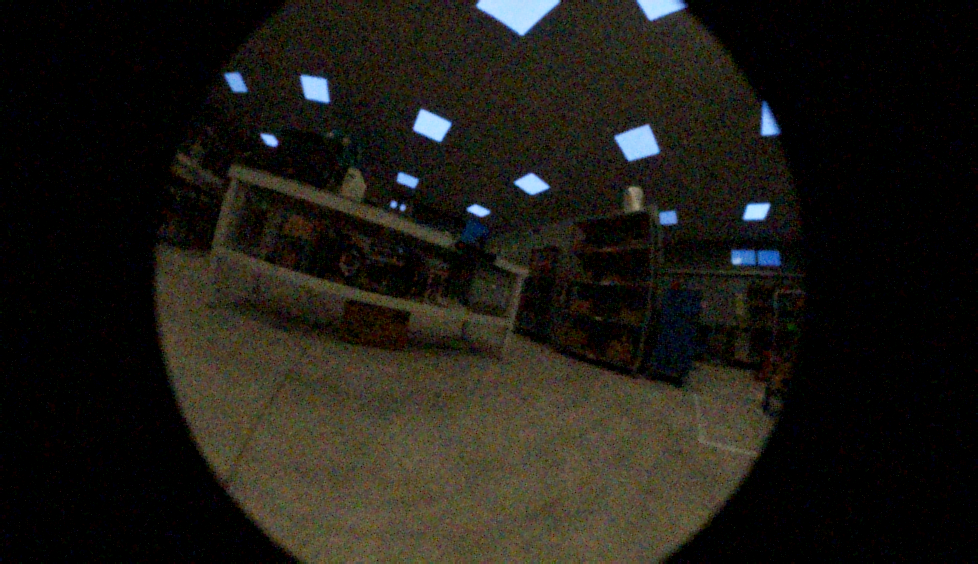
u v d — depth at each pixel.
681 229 2.990
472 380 1.051
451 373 1.081
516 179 3.843
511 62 1.370
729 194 1.267
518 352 1.972
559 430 0.631
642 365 1.574
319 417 0.359
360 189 1.324
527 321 3.467
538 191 4.050
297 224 1.951
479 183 4.354
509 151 3.030
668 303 1.350
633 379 1.349
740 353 1.264
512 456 0.464
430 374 0.988
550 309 3.082
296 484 0.124
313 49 0.788
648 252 1.635
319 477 0.180
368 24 0.762
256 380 0.297
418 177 4.537
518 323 3.379
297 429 0.265
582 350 2.025
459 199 5.438
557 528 0.181
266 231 0.929
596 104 1.557
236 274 0.935
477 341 2.098
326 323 1.131
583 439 0.555
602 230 2.429
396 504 0.210
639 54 0.669
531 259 3.485
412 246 1.797
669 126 1.227
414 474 0.319
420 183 4.848
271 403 0.273
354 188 1.216
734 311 1.807
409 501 0.231
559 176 3.310
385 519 0.162
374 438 0.396
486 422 0.652
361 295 0.956
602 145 2.169
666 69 0.620
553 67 1.292
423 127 2.719
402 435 0.457
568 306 2.788
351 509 0.149
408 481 0.290
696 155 1.274
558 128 2.200
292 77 1.059
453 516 0.217
